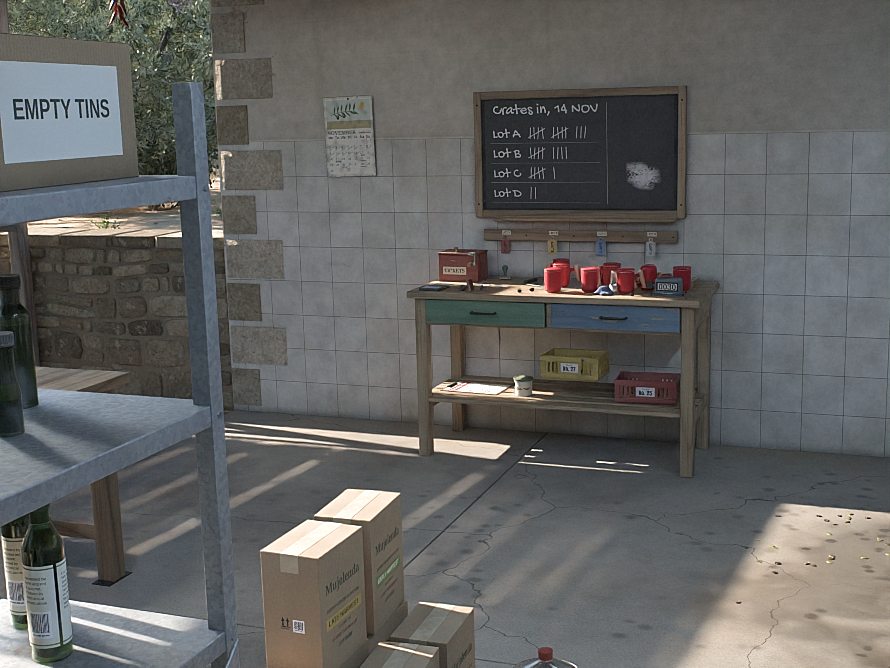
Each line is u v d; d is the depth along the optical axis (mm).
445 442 6339
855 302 5785
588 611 4169
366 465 5963
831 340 5857
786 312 5909
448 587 4411
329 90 6566
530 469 5826
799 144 5744
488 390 6138
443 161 6403
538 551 4745
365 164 6555
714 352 6072
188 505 5420
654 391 5757
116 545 4536
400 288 6628
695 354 5566
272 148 6752
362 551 2920
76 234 7367
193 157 1794
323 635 2751
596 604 4225
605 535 4903
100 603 4349
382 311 6693
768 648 3850
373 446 6299
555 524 5048
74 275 7431
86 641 1910
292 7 6554
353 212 6645
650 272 5752
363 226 6639
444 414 6673
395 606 3149
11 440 1692
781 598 4235
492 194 6313
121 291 7302
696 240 6002
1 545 2070
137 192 1664
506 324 5797
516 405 5873
